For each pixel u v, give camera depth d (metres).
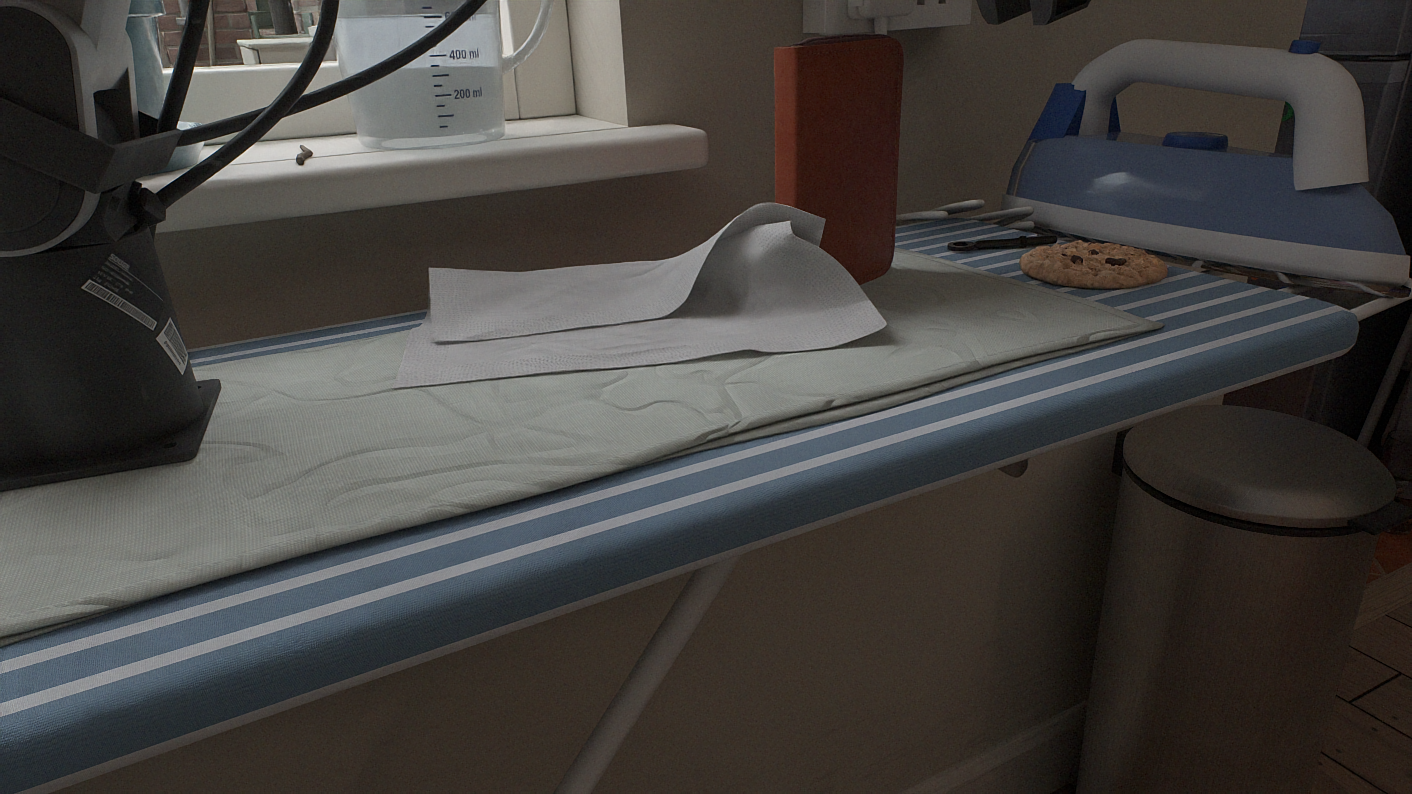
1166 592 0.970
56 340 0.372
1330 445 0.940
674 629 0.586
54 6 0.341
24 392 0.378
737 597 0.909
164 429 0.405
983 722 1.184
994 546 1.078
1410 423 1.928
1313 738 0.993
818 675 1.004
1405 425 1.937
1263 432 0.958
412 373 0.476
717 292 0.560
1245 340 0.484
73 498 0.367
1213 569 0.925
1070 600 1.188
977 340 0.489
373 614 0.293
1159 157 0.672
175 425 0.410
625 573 0.327
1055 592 1.166
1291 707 0.961
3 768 0.251
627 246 0.728
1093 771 1.136
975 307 0.543
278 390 0.464
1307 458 0.915
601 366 0.475
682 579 0.868
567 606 0.321
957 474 0.395
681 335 0.515
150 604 0.303
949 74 0.824
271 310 0.620
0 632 0.287
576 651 0.836
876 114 0.560
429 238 0.654
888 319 0.530
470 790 0.830
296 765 0.740
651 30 0.681
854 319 0.502
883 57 0.552
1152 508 0.963
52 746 0.255
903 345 0.487
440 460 0.383
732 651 0.930
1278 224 0.614
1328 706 0.988
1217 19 0.963
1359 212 0.588
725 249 0.544
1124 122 0.949
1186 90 0.977
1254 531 0.890
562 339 0.516
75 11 0.343
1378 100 1.798
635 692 0.586
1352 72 1.825
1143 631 1.007
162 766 0.689
